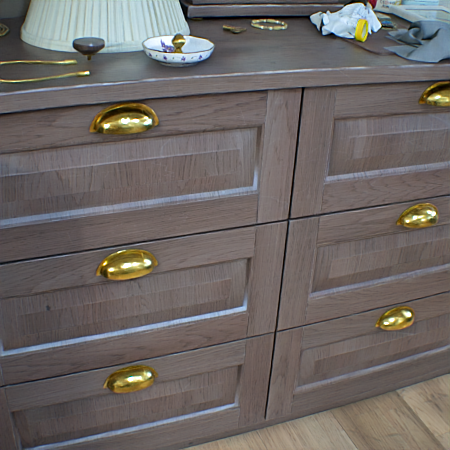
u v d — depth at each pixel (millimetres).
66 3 1038
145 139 1006
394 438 1486
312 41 1181
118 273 1063
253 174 1109
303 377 1400
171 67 987
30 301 1061
